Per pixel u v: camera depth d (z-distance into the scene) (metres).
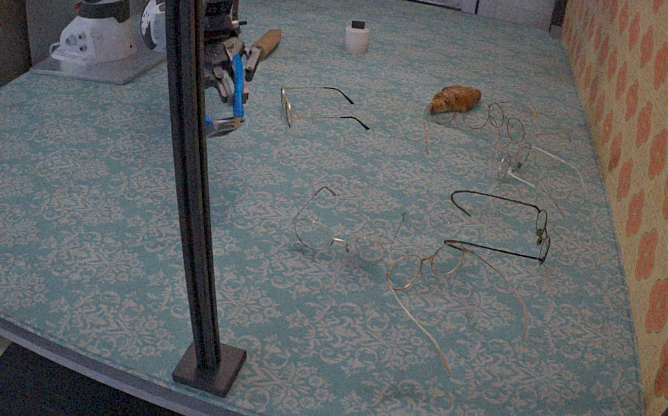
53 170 0.845
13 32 2.934
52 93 1.087
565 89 1.336
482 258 0.750
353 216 0.806
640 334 0.627
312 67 1.274
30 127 0.960
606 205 0.893
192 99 0.378
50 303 0.612
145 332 0.595
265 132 0.994
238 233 0.753
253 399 0.539
